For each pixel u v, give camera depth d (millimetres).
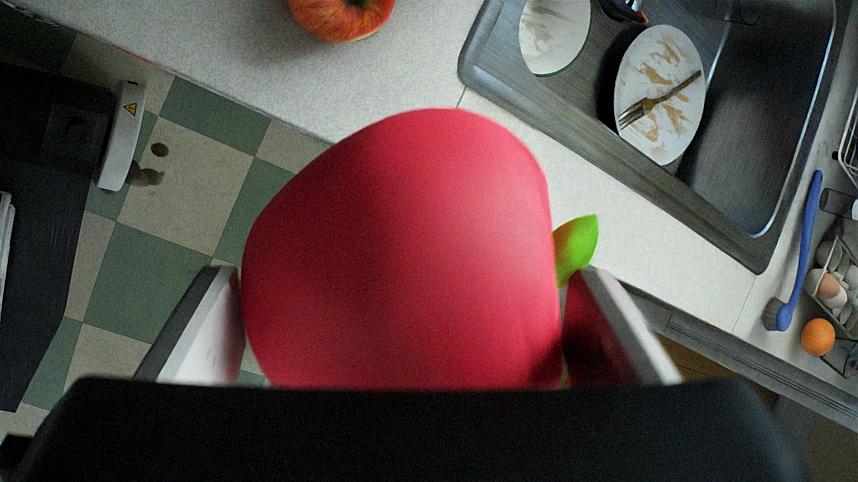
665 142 977
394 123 141
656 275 761
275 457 73
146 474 68
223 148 1377
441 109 146
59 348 1287
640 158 692
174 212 1356
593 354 127
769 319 919
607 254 707
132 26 417
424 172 127
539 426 79
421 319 120
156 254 1358
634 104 913
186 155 1339
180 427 76
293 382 139
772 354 986
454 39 547
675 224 755
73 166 1048
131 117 1086
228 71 462
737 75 976
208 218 1399
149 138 1288
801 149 872
